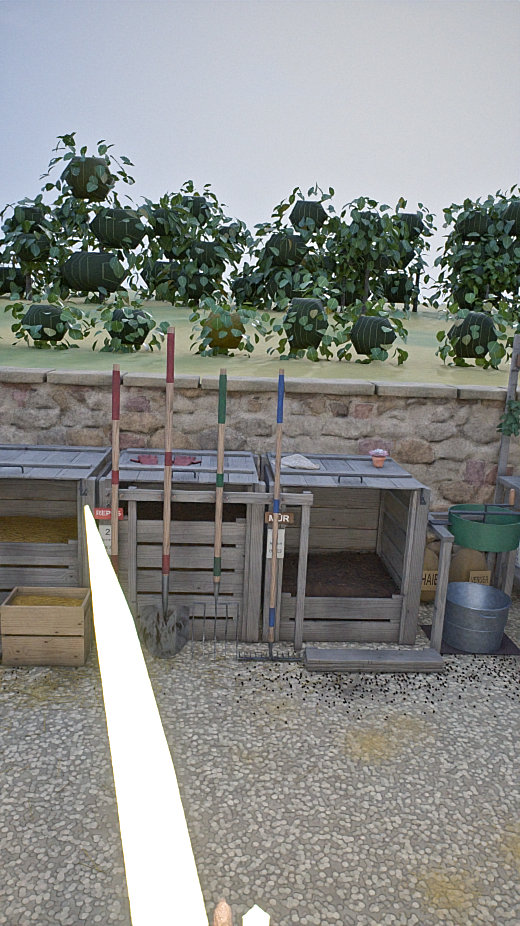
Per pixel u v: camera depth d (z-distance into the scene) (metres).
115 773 0.157
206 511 3.871
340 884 2.063
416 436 4.314
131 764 0.161
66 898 1.971
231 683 3.181
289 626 3.599
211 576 3.511
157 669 3.278
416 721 2.934
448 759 2.685
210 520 3.754
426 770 2.611
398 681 3.265
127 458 3.792
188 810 2.343
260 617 3.897
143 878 0.150
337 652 3.384
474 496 4.414
